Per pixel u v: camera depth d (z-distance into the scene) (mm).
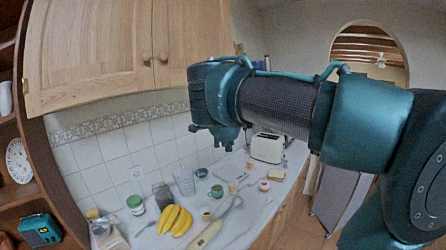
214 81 161
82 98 289
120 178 644
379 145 50
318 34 1112
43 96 192
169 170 874
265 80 137
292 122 112
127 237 464
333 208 993
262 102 131
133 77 397
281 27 1371
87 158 509
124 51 358
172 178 896
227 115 169
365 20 692
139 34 376
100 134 555
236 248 449
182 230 519
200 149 1043
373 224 59
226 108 165
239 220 593
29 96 154
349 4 730
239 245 461
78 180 468
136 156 709
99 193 552
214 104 164
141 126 715
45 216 251
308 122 100
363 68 3662
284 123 119
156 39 423
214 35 607
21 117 156
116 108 609
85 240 335
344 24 869
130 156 683
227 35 665
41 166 240
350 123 65
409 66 462
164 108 800
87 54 274
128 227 523
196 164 1033
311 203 1534
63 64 224
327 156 84
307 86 106
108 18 286
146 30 389
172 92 832
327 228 1012
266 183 772
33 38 118
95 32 272
